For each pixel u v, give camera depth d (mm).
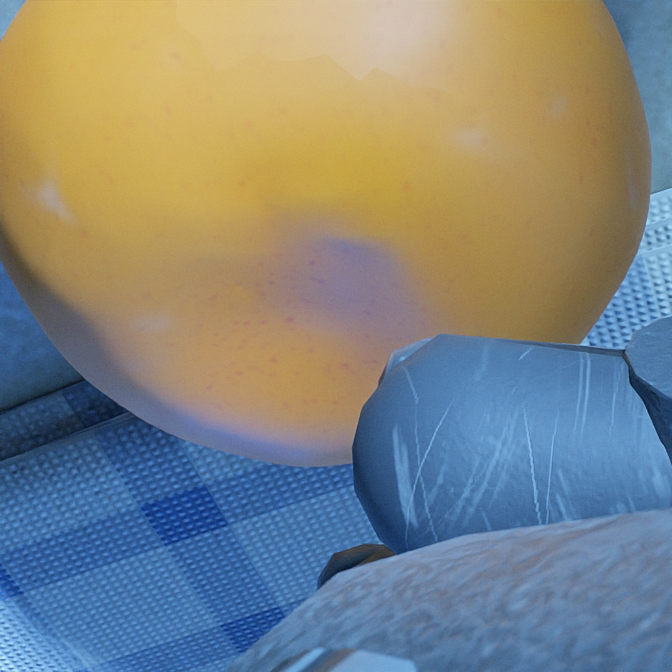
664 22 190
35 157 144
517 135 139
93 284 148
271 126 135
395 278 144
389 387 91
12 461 217
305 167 136
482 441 86
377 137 135
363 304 148
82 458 218
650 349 89
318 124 134
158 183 139
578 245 147
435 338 92
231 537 234
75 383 218
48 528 227
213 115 135
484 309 147
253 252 143
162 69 136
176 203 139
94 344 156
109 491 223
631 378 87
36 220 148
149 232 142
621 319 214
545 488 85
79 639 247
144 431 216
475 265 144
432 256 142
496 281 145
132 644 250
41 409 219
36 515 224
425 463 87
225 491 226
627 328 215
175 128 136
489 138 138
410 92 134
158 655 253
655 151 204
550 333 153
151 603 242
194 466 222
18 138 146
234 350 154
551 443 86
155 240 142
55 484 221
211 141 136
